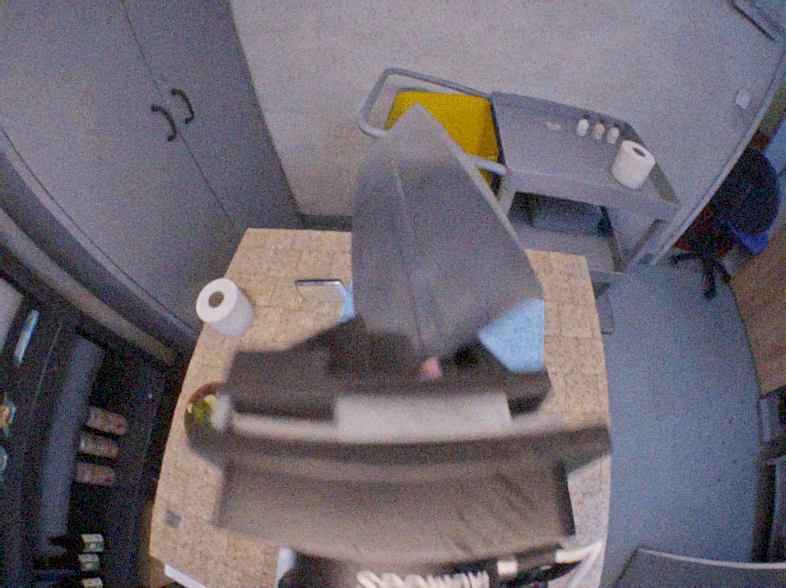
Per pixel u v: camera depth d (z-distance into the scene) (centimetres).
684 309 137.4
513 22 71.7
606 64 73.8
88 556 37.8
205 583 35.9
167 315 77.6
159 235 71.2
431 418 6.6
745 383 106.1
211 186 90.8
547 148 76.6
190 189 80.9
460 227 11.8
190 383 59.6
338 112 113.4
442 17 75.2
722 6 31.0
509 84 92.1
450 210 12.7
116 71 41.2
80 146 39.3
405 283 13.0
